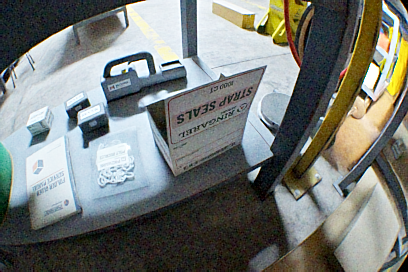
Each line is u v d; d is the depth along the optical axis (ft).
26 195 1.326
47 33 0.248
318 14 0.737
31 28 0.211
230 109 1.299
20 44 0.215
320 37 0.813
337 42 0.719
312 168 2.355
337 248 0.955
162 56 4.206
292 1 3.867
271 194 2.160
